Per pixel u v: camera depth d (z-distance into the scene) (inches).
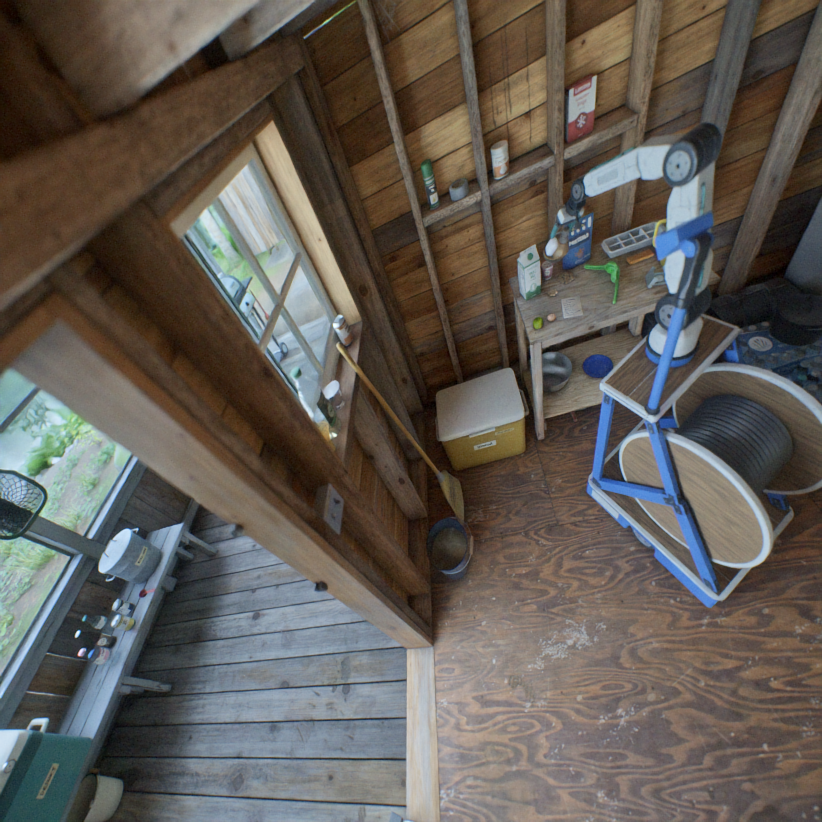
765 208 71.85
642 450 55.75
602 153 69.67
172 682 92.90
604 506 71.44
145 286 26.42
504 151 65.39
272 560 102.67
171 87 31.17
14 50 17.90
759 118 65.77
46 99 18.96
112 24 18.47
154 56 19.32
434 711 65.91
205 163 30.73
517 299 75.93
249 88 37.50
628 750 53.33
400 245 82.30
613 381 53.44
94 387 20.91
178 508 121.79
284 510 32.53
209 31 18.74
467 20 52.89
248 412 36.22
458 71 61.29
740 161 70.53
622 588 65.02
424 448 101.21
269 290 45.40
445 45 59.01
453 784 59.16
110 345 19.86
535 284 72.19
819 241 69.67
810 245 71.60
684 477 50.48
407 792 60.88
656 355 51.22
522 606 69.95
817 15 56.07
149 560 94.97
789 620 54.20
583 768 54.16
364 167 71.34
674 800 48.95
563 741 56.73
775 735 48.60
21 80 18.32
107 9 18.10
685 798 48.66
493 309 94.21
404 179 67.62
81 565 89.27
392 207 76.59
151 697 92.96
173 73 30.53
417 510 85.65
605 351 89.34
